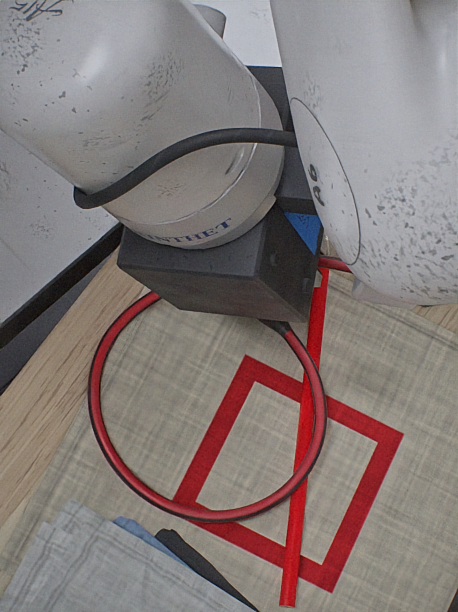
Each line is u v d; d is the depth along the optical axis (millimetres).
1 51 507
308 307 682
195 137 526
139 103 509
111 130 513
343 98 359
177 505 744
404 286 380
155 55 504
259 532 752
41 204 835
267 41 882
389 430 776
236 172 583
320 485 763
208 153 559
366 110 355
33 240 828
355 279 615
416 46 355
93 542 731
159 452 756
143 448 756
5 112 508
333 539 756
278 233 640
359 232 375
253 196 602
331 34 355
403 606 752
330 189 379
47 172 840
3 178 836
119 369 765
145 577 725
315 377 764
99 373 758
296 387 776
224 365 774
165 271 636
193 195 575
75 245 831
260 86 606
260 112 591
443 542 764
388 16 346
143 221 592
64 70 499
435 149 355
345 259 394
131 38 498
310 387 769
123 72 499
